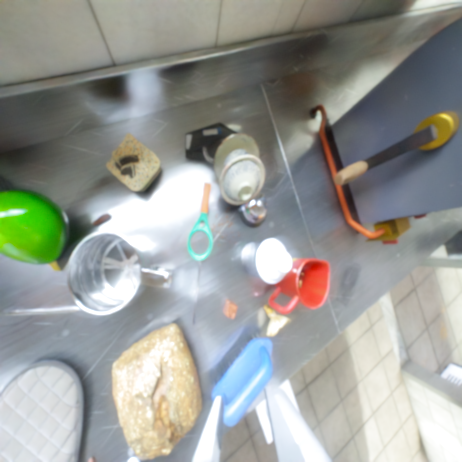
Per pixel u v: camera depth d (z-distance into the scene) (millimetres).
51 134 304
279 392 512
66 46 224
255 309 389
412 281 1762
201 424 343
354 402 1475
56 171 312
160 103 351
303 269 390
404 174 337
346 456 1417
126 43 250
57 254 274
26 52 212
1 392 259
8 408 252
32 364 284
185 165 373
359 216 447
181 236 359
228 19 283
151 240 344
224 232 384
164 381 265
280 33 351
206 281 366
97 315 312
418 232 547
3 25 187
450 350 1832
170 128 370
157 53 280
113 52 252
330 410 1410
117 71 266
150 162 315
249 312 385
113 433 305
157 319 336
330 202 466
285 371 397
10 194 223
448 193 291
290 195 435
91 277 280
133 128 351
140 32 246
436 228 571
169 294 345
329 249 454
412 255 532
